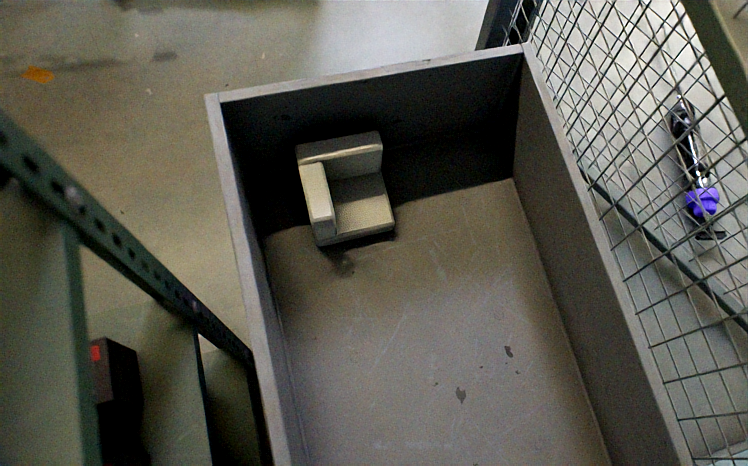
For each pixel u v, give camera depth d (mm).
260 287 701
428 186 952
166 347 742
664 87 1646
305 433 798
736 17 600
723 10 603
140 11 1443
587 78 1610
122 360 681
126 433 704
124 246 551
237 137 800
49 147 1295
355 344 849
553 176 824
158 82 1389
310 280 868
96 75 1369
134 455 651
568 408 871
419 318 877
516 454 836
